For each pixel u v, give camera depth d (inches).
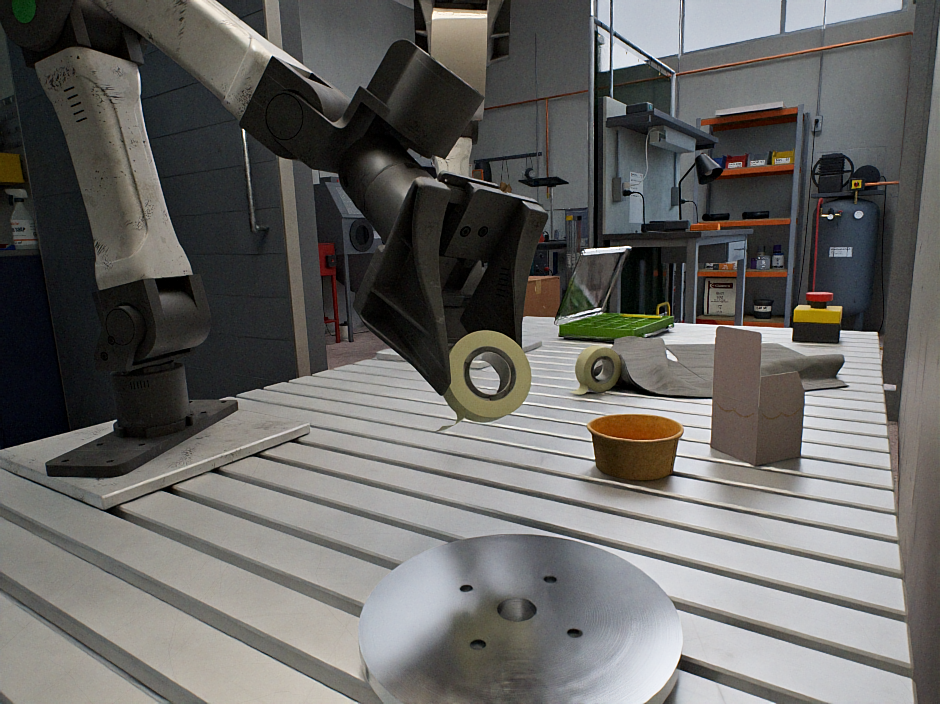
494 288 16.41
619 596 11.65
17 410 97.69
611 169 123.61
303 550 15.01
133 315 20.24
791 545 14.45
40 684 10.66
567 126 249.49
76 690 10.49
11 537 16.23
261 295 66.35
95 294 20.91
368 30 245.99
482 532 15.61
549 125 253.91
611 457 18.69
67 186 87.72
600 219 124.07
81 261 89.29
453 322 38.79
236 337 70.37
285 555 14.80
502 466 20.05
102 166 20.23
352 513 17.47
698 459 20.36
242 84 17.57
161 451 21.05
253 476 19.93
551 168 256.75
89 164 20.39
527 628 10.79
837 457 19.83
